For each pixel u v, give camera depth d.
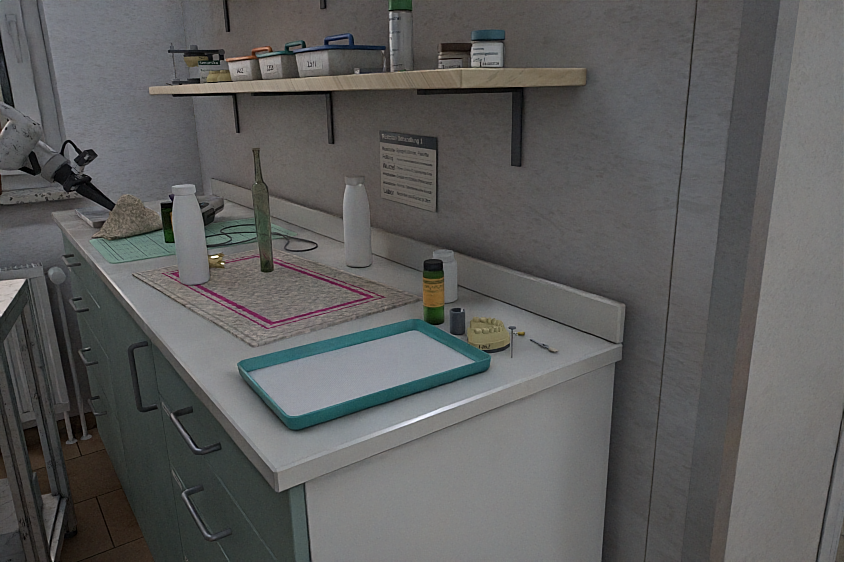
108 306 1.494
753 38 0.718
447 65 0.944
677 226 0.841
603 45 0.884
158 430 1.237
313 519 0.681
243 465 0.780
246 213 1.965
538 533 0.919
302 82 1.144
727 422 0.833
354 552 0.725
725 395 0.826
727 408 0.827
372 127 1.418
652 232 0.874
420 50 1.225
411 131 1.298
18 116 1.547
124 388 1.522
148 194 2.434
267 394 0.742
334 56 1.168
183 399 0.997
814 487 1.069
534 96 1.006
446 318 1.033
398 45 1.050
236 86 1.412
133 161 2.378
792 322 0.882
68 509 1.831
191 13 2.279
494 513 0.852
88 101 2.252
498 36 0.877
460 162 1.187
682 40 0.789
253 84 1.331
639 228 0.890
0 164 1.559
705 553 0.896
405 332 0.964
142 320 1.070
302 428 0.700
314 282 1.228
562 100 0.962
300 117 1.707
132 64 2.306
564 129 0.969
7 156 1.558
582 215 0.970
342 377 0.817
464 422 0.781
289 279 1.251
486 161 1.127
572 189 0.977
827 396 1.014
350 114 1.487
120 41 2.268
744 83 0.735
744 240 0.769
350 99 1.475
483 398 0.777
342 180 1.577
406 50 1.054
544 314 1.023
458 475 0.796
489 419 0.806
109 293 1.443
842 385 1.041
